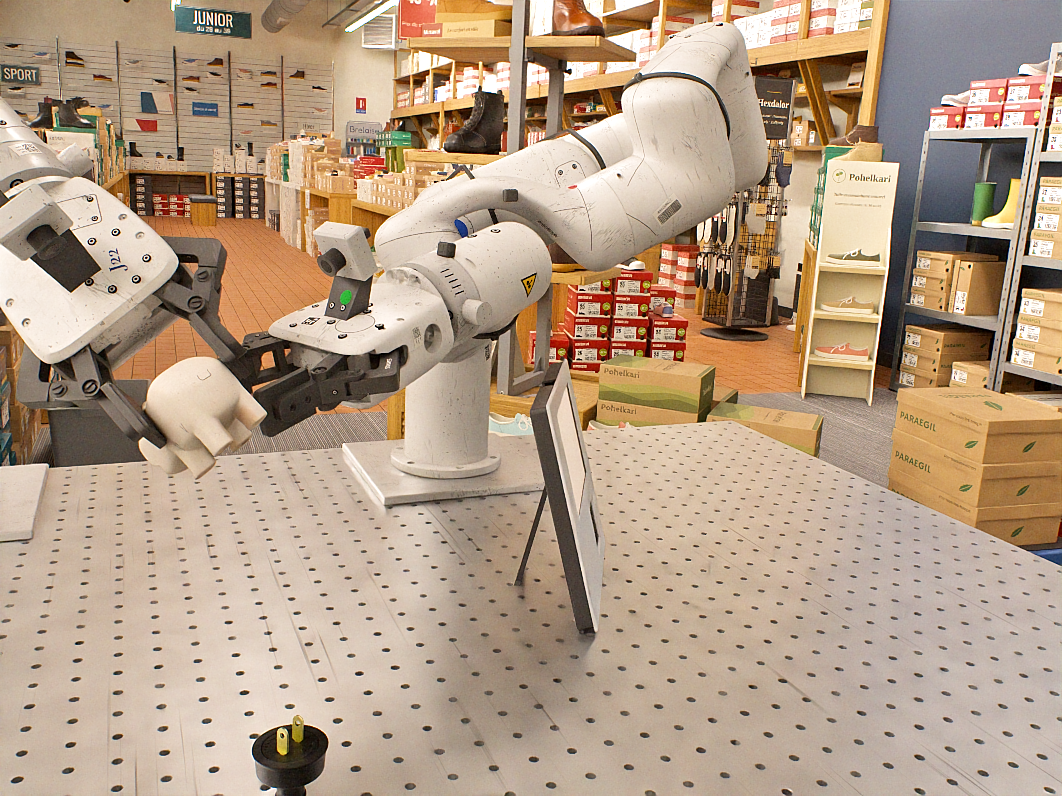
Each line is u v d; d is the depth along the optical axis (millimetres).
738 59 896
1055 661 699
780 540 909
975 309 4850
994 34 5155
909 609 773
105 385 541
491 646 679
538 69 11614
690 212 850
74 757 532
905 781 548
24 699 585
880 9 5890
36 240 515
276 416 579
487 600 751
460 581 783
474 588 771
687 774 544
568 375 822
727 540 902
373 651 664
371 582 773
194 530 861
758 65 7256
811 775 549
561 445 688
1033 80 4399
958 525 974
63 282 550
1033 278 4985
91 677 613
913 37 5703
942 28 5492
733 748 572
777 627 730
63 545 814
